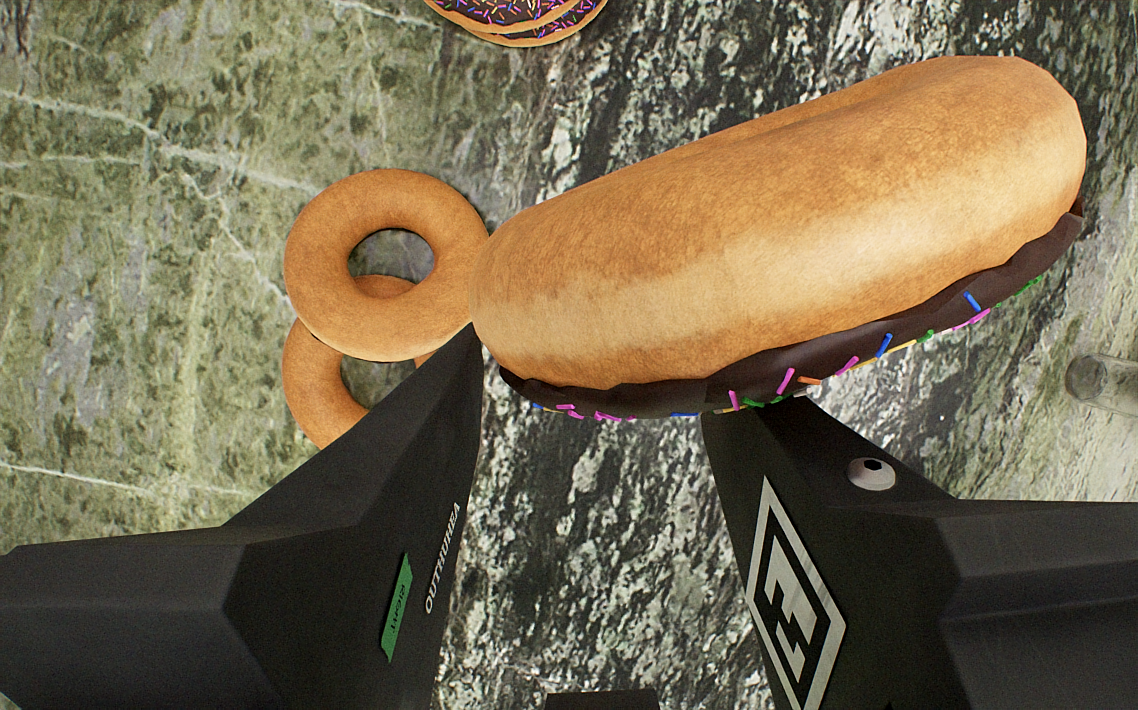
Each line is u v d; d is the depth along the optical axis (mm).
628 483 416
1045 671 51
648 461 414
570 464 409
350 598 71
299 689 59
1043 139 74
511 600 424
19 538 378
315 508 75
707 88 370
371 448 86
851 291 71
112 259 351
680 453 415
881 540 65
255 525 72
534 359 91
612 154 372
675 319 75
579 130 368
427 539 95
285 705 57
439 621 102
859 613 71
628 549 425
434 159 362
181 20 328
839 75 376
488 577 419
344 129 352
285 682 57
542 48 355
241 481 388
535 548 418
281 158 351
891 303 73
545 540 418
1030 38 382
